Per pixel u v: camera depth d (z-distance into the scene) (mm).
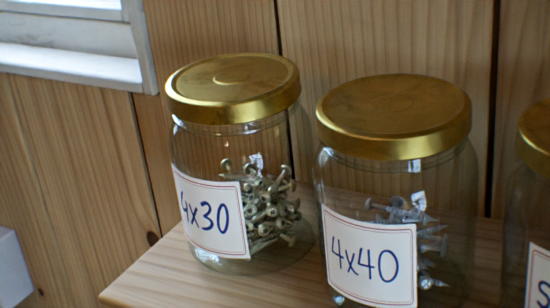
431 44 451
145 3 552
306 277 449
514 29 422
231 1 512
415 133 345
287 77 421
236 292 443
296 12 489
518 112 444
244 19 513
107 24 633
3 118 710
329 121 365
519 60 429
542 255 334
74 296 797
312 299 430
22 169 734
